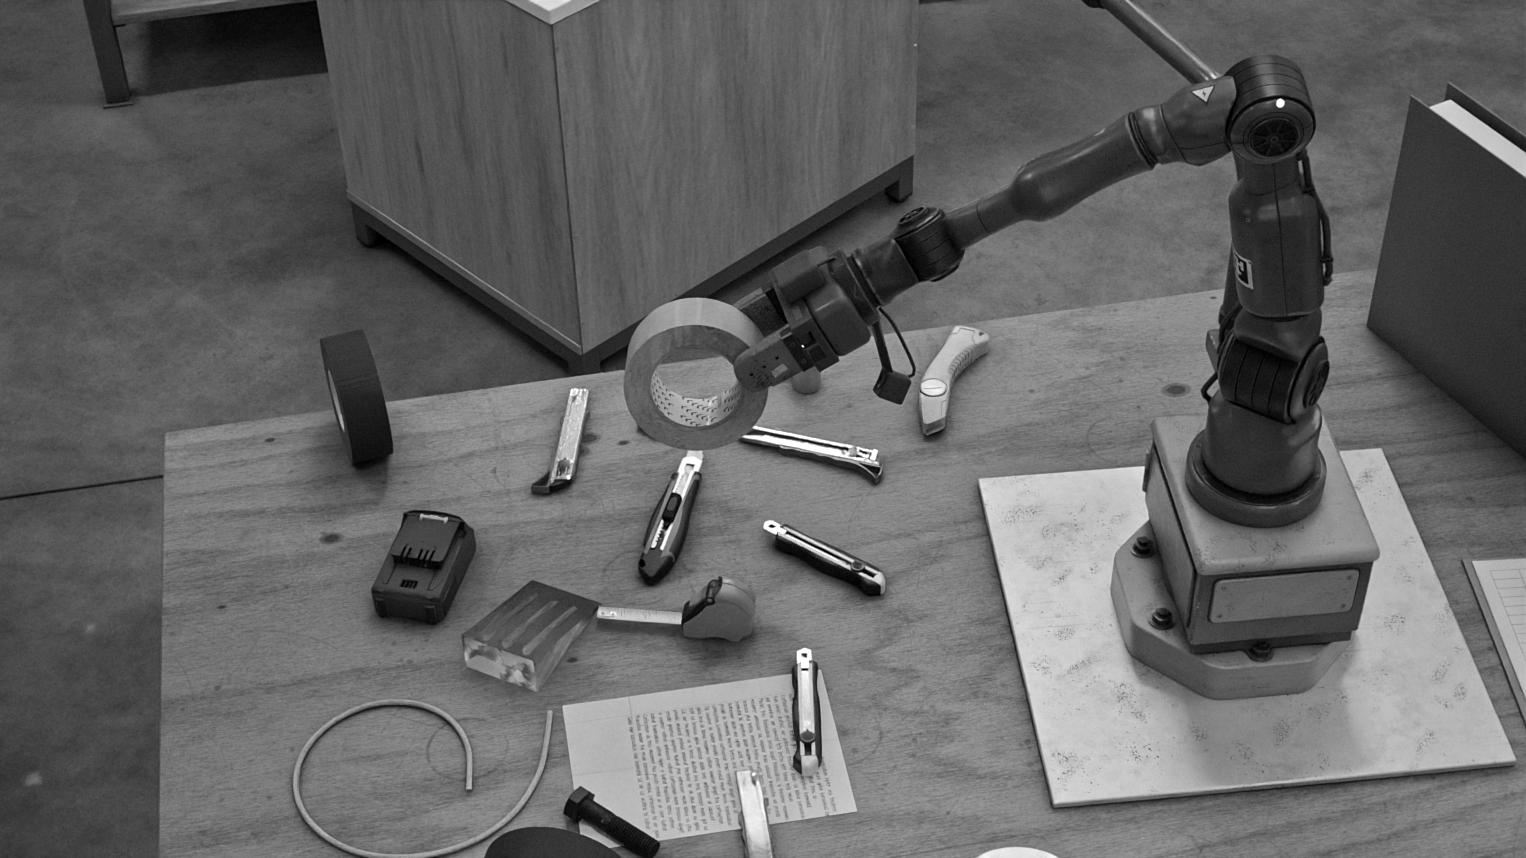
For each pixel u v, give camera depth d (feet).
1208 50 14.763
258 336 12.649
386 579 7.303
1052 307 12.720
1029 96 14.372
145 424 12.090
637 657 7.179
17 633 10.917
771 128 12.203
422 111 11.936
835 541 7.565
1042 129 14.083
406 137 12.209
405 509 7.720
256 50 14.977
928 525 7.616
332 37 12.277
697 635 7.217
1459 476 7.751
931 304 12.759
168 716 7.016
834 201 12.950
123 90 14.442
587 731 6.944
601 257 11.682
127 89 14.482
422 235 12.632
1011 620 7.230
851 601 7.352
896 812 6.685
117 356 12.537
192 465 7.910
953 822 6.652
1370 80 14.466
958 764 6.821
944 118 14.194
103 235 13.416
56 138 14.228
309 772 6.836
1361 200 13.460
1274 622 6.802
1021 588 7.335
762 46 11.817
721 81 11.710
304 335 12.648
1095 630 7.186
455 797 6.755
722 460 7.882
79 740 10.388
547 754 6.878
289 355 12.515
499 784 6.791
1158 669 7.036
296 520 7.687
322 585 7.447
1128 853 6.551
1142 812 6.665
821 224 12.982
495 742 6.918
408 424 8.057
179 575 7.493
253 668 7.167
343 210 13.557
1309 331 6.355
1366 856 6.520
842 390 8.157
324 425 8.061
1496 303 7.668
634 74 11.196
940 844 6.591
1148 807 6.679
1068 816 6.660
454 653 7.205
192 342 12.620
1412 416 7.995
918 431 7.980
